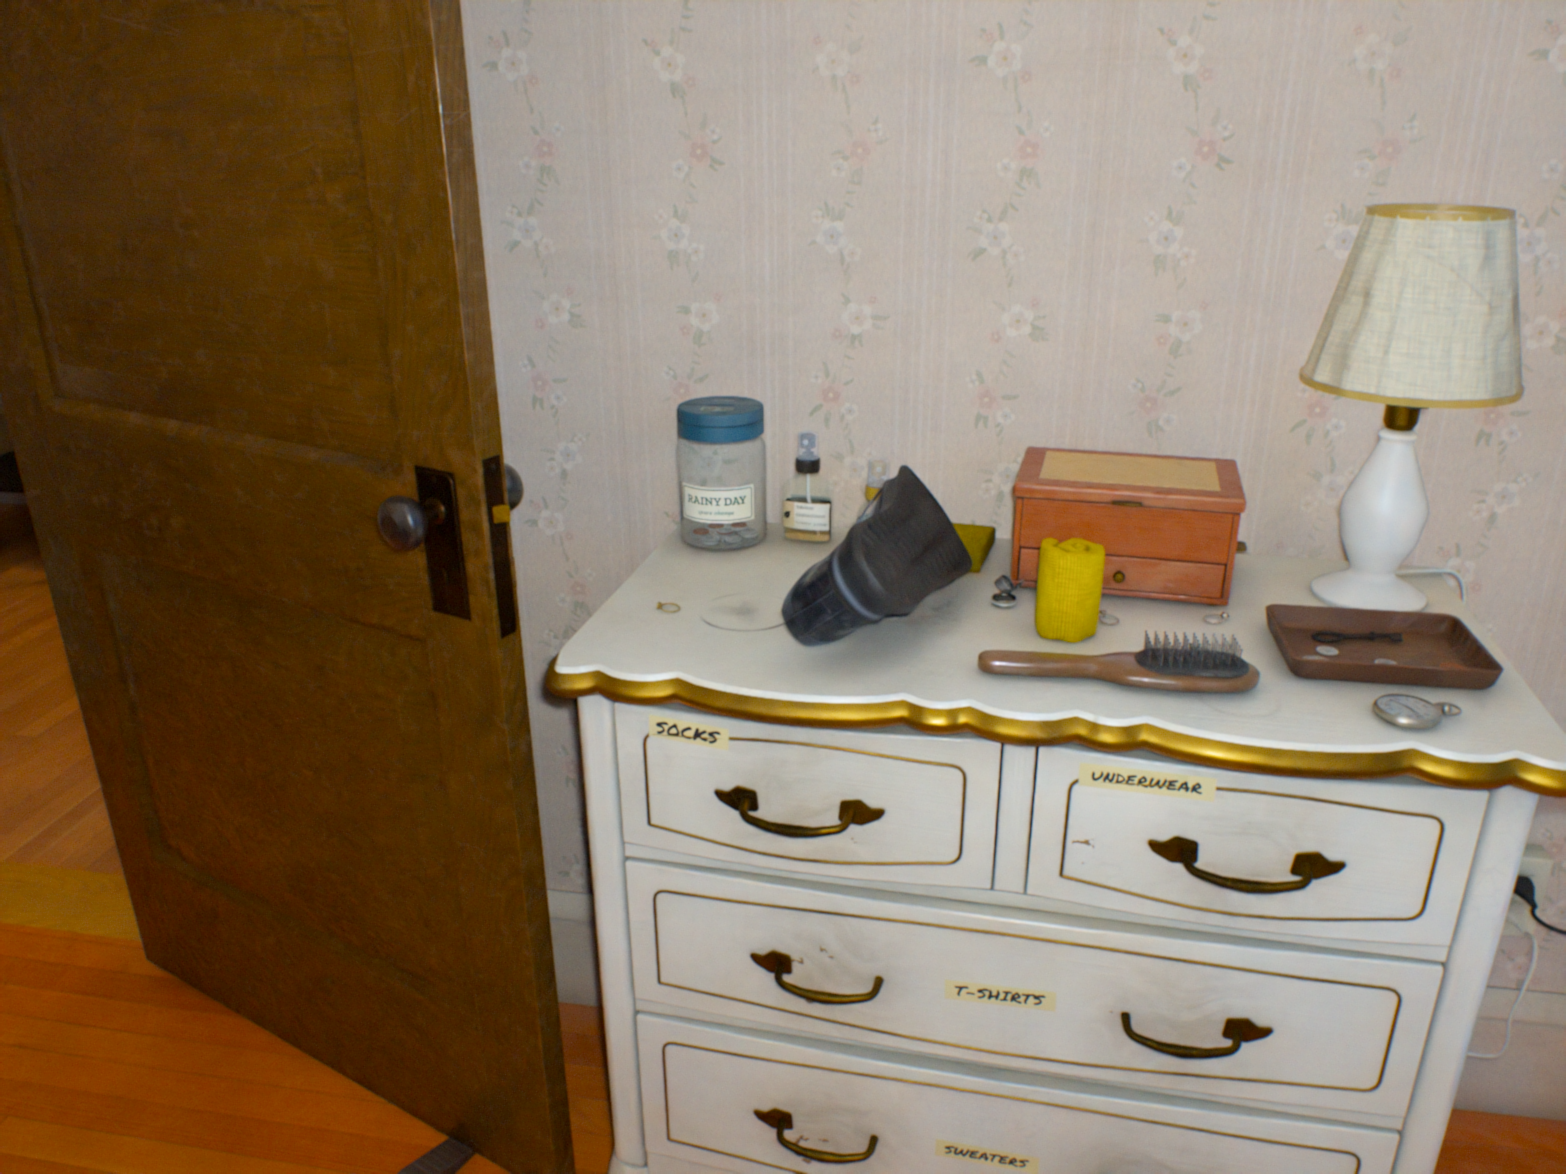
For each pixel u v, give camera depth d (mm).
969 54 1214
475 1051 1419
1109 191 1238
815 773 1046
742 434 1273
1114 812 998
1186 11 1163
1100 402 1321
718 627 1123
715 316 1364
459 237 1013
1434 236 994
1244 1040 1048
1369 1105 1053
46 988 1808
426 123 982
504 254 1382
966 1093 1141
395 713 1283
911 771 1028
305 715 1379
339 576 1251
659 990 1196
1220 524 1121
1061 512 1160
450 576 1152
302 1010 1624
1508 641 1336
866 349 1346
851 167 1276
